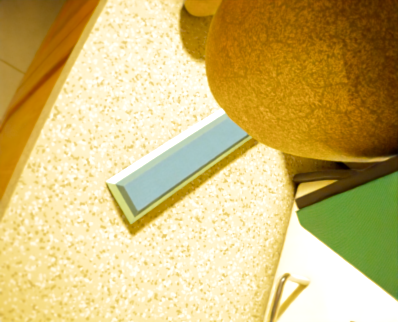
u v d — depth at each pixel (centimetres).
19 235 36.8
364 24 6.6
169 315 44.1
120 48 44.5
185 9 49.8
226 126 48.9
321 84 7.0
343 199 7.1
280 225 53.9
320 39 6.7
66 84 40.8
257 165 53.0
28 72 107.2
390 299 44.7
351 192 6.9
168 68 47.6
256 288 50.7
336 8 6.6
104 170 42.1
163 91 46.9
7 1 126.2
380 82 6.8
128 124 44.1
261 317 50.6
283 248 53.0
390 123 7.2
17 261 36.4
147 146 45.1
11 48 125.9
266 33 7.2
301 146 8.4
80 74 41.7
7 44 125.3
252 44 7.5
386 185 6.0
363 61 6.7
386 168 6.5
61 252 38.7
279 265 51.7
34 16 131.0
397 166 6.3
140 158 44.5
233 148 50.4
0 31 124.3
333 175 52.1
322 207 7.8
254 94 8.0
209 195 48.6
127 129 44.0
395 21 6.7
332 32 6.6
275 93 7.6
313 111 7.4
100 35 43.4
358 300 45.3
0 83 123.1
